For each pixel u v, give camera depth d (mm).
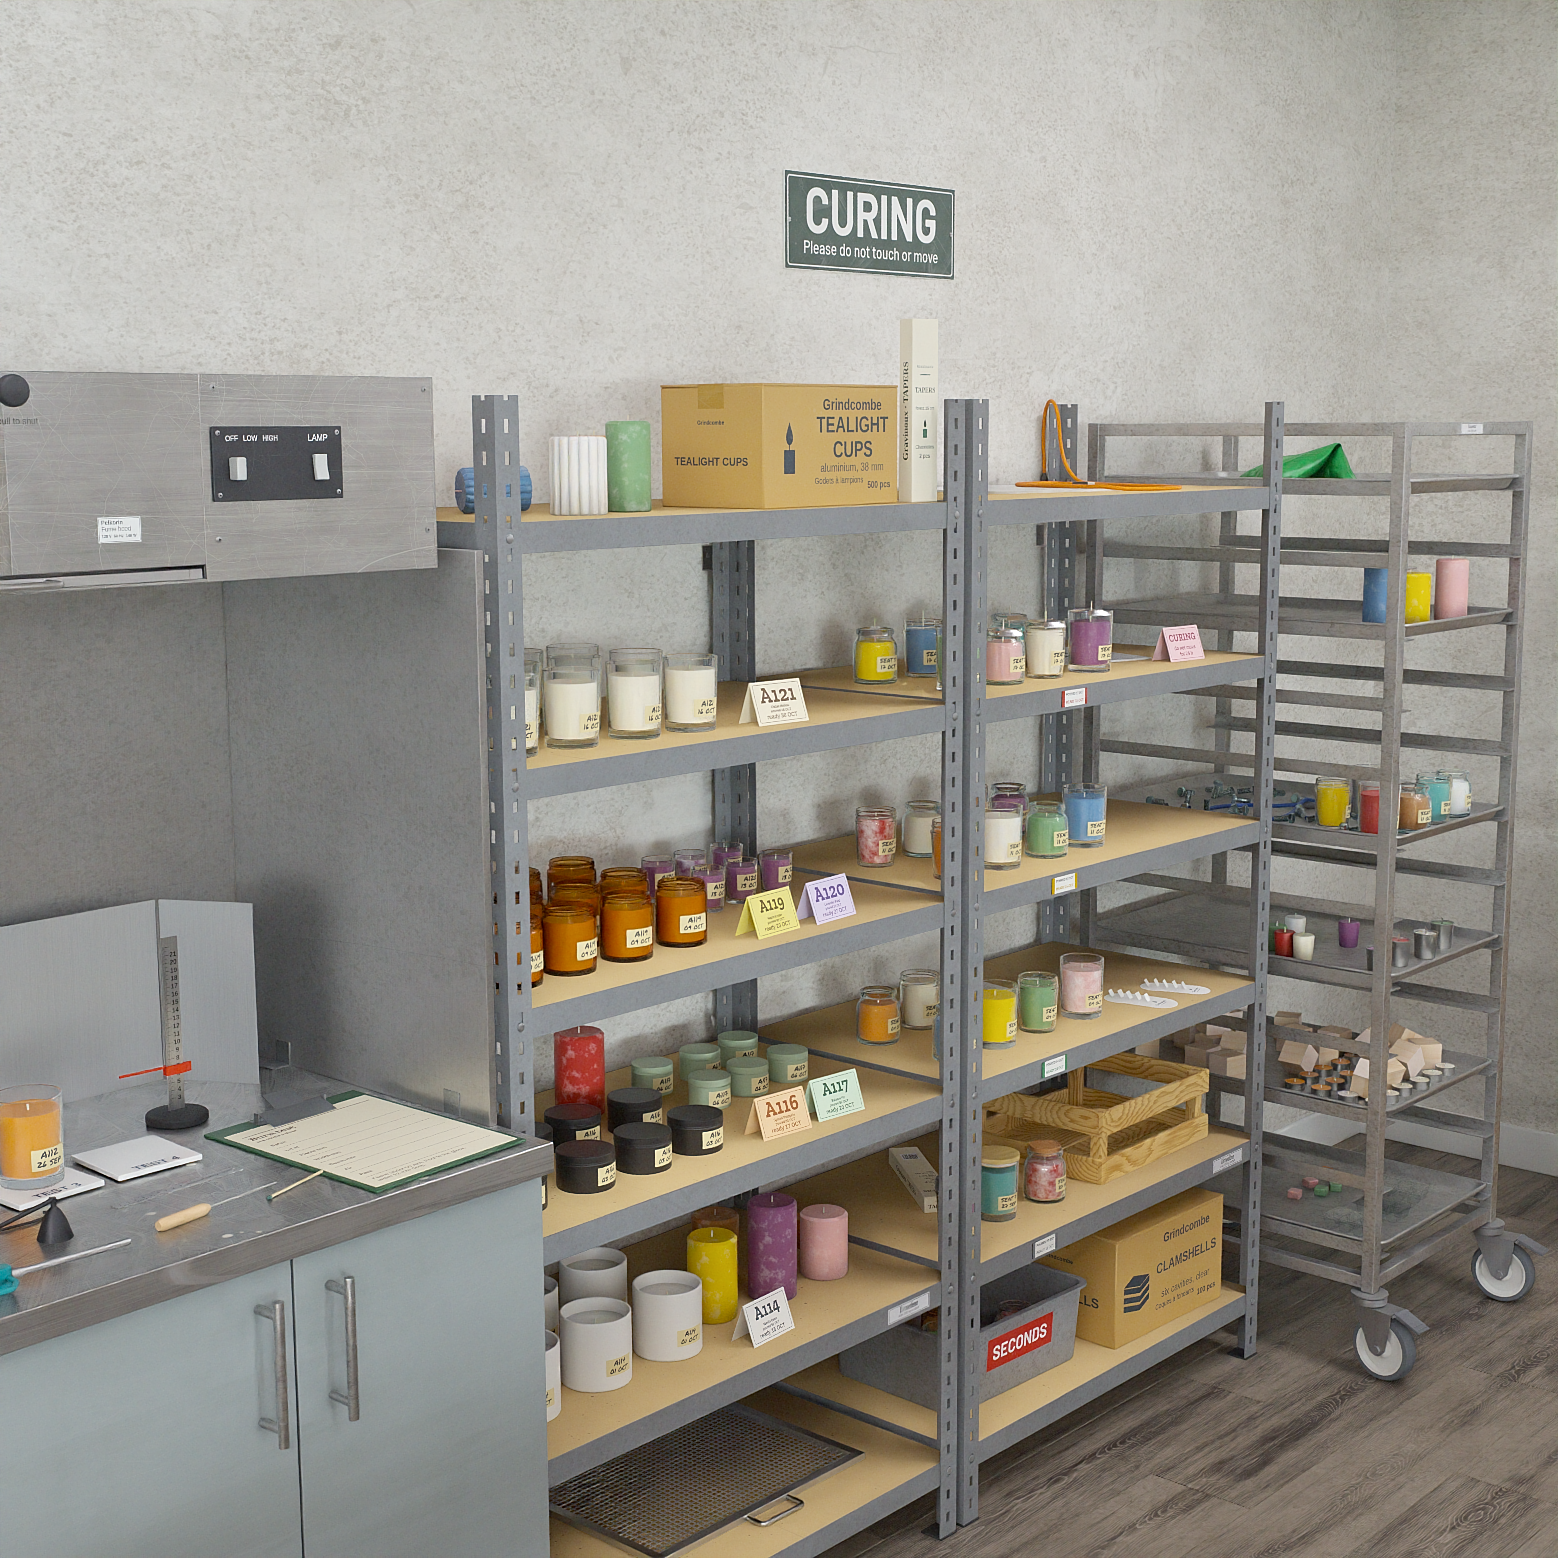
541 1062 3517
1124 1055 4291
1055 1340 3882
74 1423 2262
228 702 3013
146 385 2334
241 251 2965
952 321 4091
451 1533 2658
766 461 3055
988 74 4096
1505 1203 5087
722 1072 3413
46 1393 2234
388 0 3099
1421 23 5162
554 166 3351
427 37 3154
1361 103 5112
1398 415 5314
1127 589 4604
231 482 2418
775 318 3741
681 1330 3197
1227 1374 4181
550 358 3383
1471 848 5321
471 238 3248
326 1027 2951
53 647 2815
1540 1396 4080
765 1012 3900
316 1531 2507
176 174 2882
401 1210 2524
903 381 3295
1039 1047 3708
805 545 3854
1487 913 5313
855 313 3890
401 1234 2555
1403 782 4029
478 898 2711
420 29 3144
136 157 2837
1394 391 5313
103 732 2880
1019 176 4195
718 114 3594
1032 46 4184
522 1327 2710
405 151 3146
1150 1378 4165
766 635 3804
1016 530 4300
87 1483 2280
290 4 2983
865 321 3911
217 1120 2779
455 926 2746
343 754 2856
